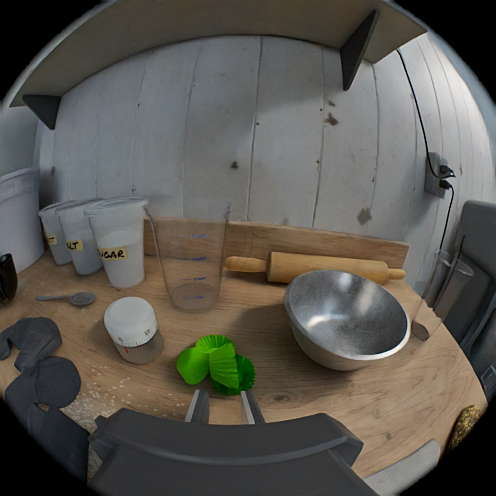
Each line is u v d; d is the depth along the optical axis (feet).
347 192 1.203
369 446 0.241
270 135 1.095
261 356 0.671
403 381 0.450
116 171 1.205
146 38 0.561
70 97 0.817
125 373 0.486
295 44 0.752
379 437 0.260
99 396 0.350
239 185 1.237
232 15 0.474
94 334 0.599
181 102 1.005
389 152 1.039
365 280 0.829
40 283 0.748
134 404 0.383
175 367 0.574
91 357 0.486
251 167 1.191
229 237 1.287
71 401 0.259
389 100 0.848
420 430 0.187
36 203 0.942
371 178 1.142
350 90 0.884
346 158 1.109
